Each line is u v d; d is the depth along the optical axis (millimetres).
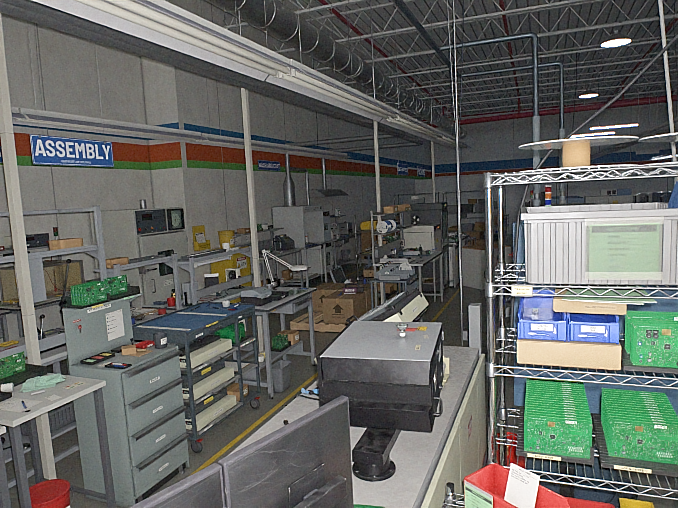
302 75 3446
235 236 8616
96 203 7205
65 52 6720
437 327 2107
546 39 12471
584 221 1401
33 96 6295
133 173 7861
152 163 8167
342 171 14208
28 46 6226
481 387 2931
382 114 5358
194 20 2425
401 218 8805
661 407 1621
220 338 4298
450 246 9941
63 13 2803
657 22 11441
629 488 2356
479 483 1528
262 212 10208
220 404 4142
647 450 1527
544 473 1536
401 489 1643
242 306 4552
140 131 5493
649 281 1368
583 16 10852
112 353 3388
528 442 1627
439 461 1881
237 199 9382
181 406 3569
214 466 913
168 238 7305
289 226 10428
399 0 6279
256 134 10001
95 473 3262
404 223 9402
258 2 5650
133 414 3149
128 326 3678
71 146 3637
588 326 1469
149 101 8038
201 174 8401
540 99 21124
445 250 9535
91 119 5024
